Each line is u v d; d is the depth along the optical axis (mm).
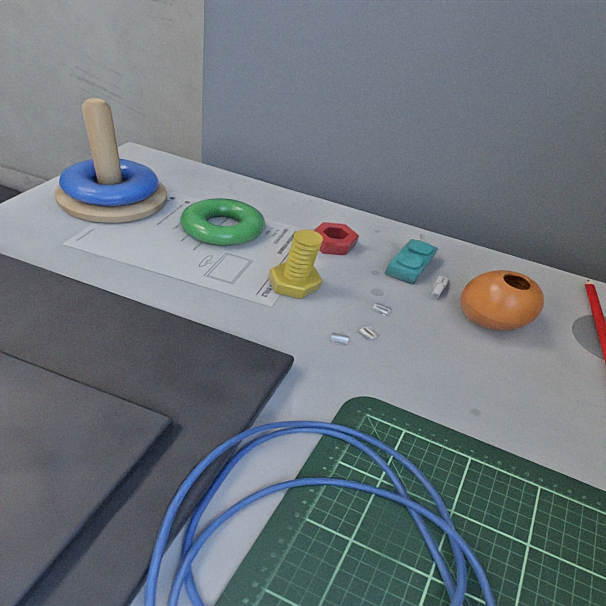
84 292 403
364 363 413
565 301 519
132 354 363
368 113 541
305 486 322
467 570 297
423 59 480
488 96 485
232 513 301
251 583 275
